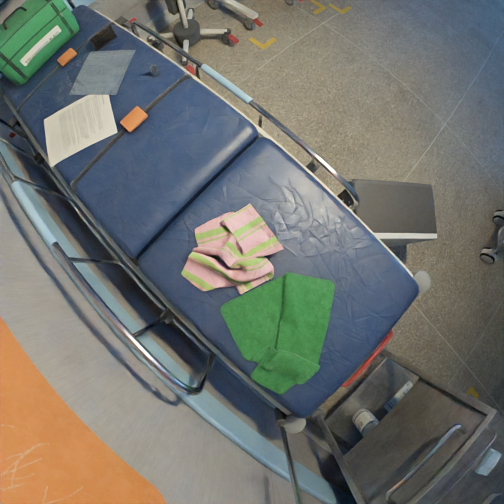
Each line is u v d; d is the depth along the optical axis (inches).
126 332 22.02
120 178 31.41
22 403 11.18
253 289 29.93
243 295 29.74
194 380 33.77
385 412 43.30
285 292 29.30
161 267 30.24
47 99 33.06
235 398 40.63
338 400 52.07
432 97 60.20
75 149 31.92
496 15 66.57
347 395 52.17
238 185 31.25
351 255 30.30
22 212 31.11
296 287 29.69
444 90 60.59
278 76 60.41
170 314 33.56
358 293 29.81
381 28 62.92
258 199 31.05
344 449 50.46
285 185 31.21
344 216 30.77
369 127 58.89
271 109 59.32
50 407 12.72
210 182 32.89
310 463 36.56
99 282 34.90
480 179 57.60
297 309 29.18
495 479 17.07
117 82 32.96
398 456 25.20
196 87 32.81
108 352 25.65
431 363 52.62
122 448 16.20
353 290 29.86
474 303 54.05
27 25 26.17
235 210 30.93
